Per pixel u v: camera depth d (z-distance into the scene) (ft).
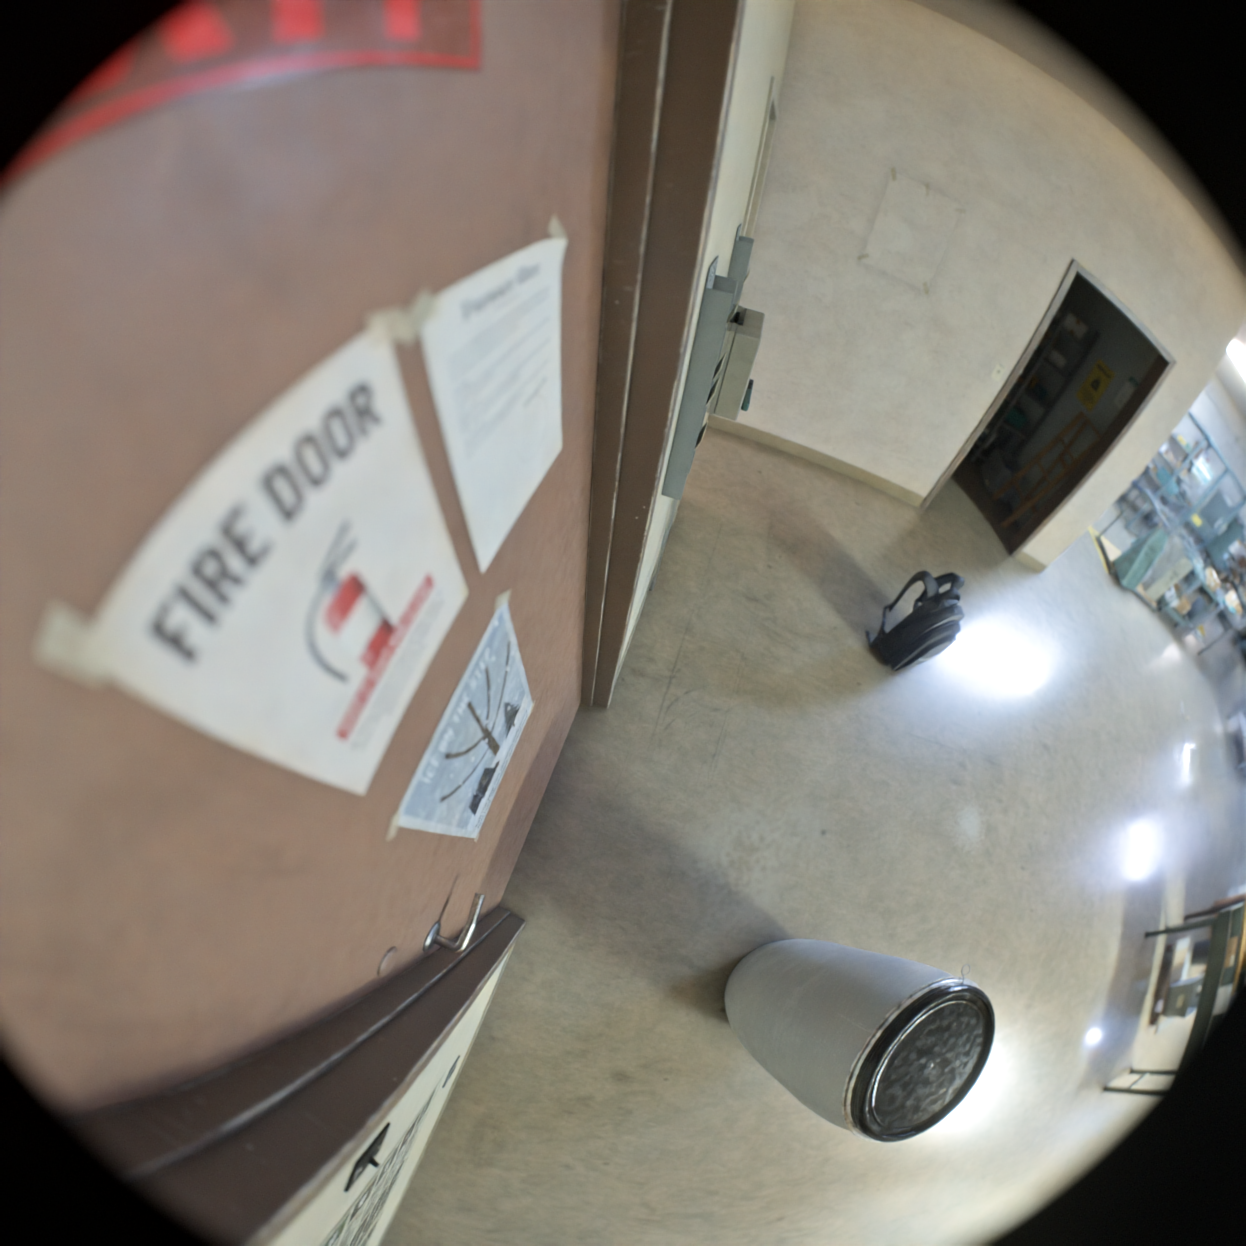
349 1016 1.063
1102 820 4.715
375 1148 0.682
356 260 0.491
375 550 0.868
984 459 9.827
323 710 0.831
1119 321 3.889
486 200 0.677
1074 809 4.958
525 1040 3.697
